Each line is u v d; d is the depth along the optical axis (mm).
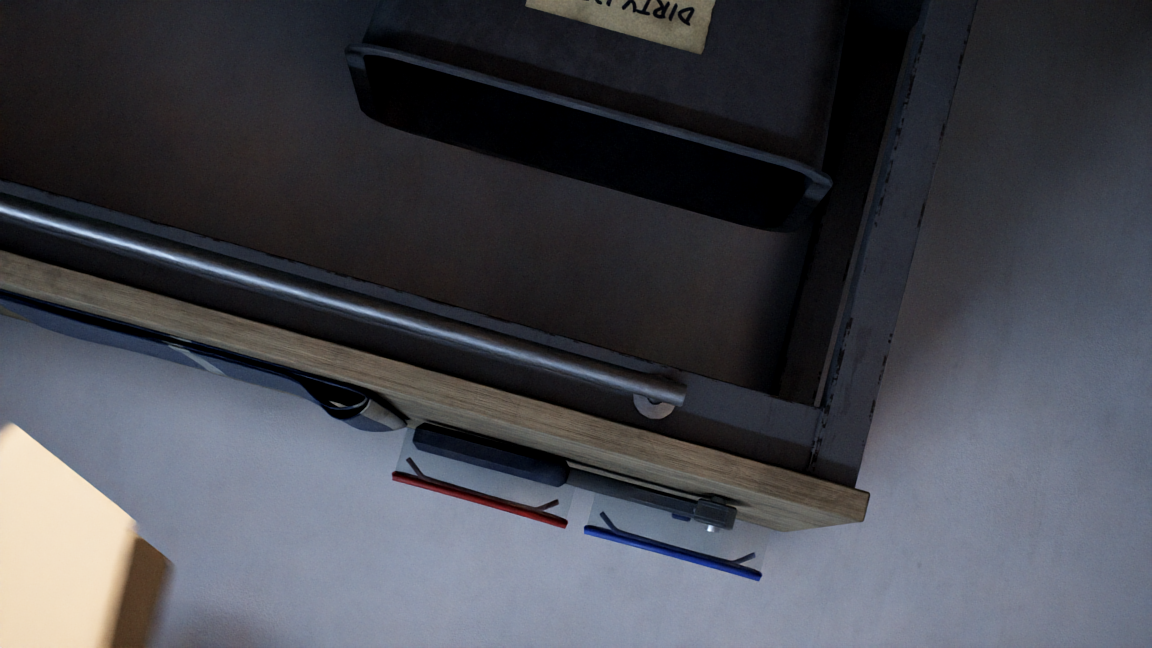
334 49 1967
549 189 1964
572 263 1956
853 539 1941
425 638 1901
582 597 1916
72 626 62
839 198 1927
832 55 1682
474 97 1905
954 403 1965
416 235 1949
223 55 1959
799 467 1597
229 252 1588
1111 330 1985
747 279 1966
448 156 1961
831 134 1991
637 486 1751
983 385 1969
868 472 1950
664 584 1923
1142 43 2025
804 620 1928
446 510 1917
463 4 1662
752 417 1600
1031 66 2014
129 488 1900
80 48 1950
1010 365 1973
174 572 1893
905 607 1936
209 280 1584
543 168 1907
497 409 1573
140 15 1958
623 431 1578
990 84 2009
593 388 1594
